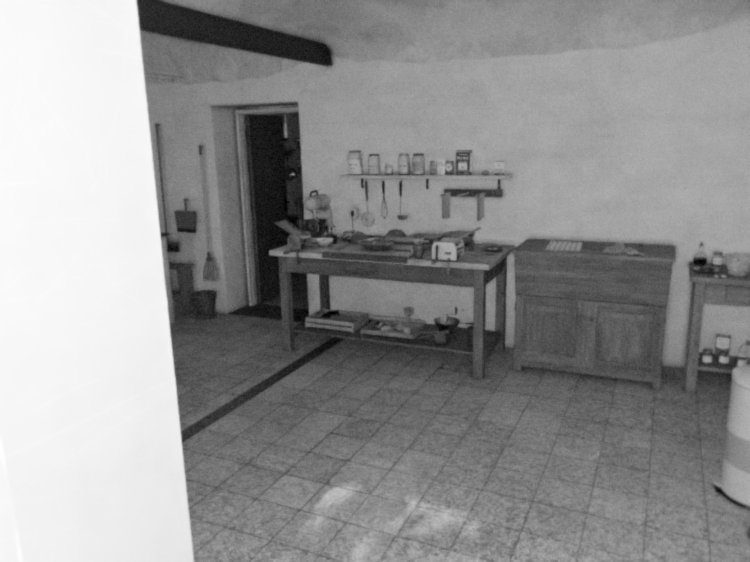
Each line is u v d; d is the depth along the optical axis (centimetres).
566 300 434.3
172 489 35.8
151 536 34.5
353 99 526.9
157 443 34.4
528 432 368.0
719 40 407.7
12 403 26.3
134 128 31.4
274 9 426.8
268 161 674.1
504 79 470.6
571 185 466.5
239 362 496.2
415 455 345.0
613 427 371.5
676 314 454.4
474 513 291.0
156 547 34.9
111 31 29.6
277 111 600.4
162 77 605.8
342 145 540.3
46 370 27.7
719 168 423.2
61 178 27.7
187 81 595.1
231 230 632.1
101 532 31.2
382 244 466.2
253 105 599.4
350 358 498.8
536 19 442.6
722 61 409.5
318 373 468.7
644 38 425.0
